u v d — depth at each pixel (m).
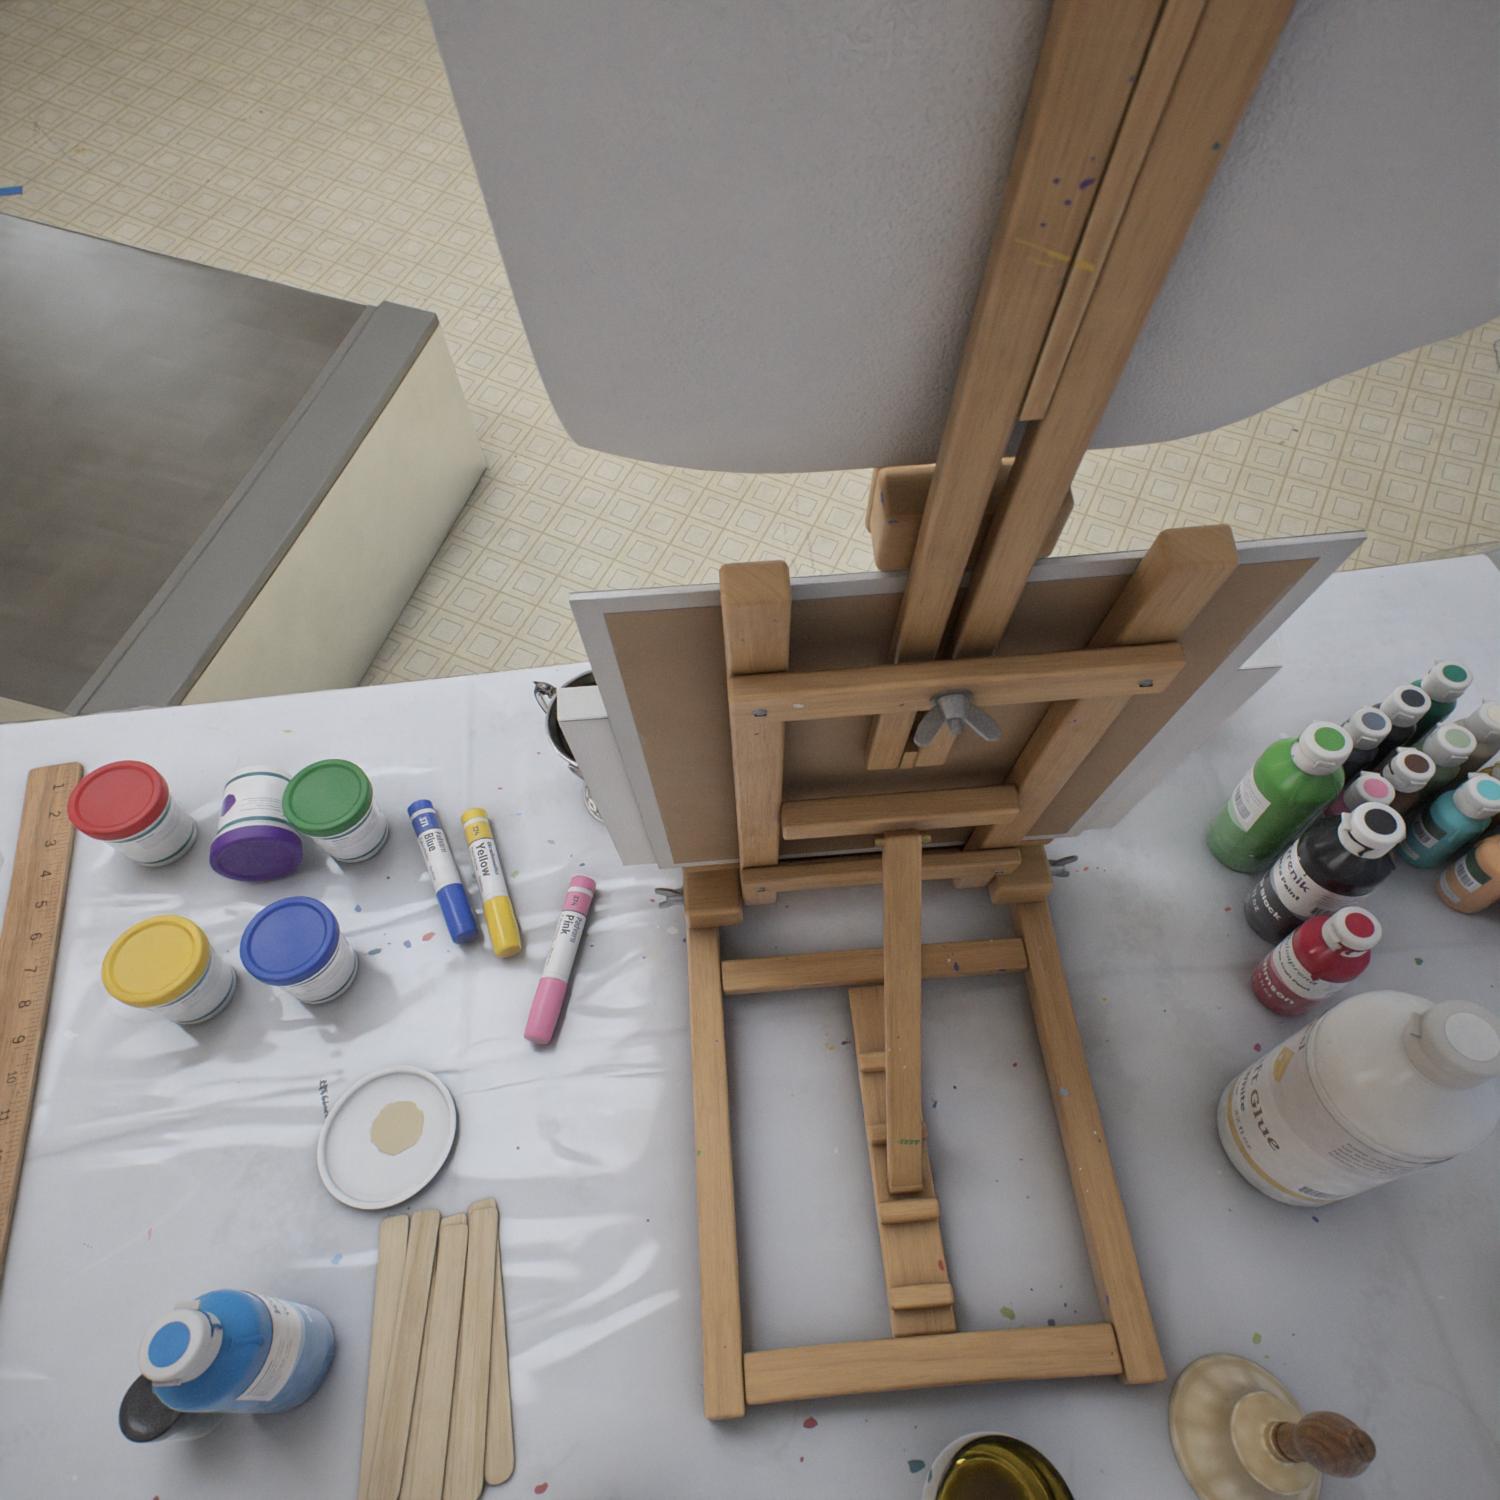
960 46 0.237
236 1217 0.780
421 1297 0.749
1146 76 0.234
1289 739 0.814
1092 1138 0.774
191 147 2.576
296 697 0.990
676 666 0.491
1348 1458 0.581
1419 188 0.286
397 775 0.950
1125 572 0.447
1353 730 0.859
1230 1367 0.723
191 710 0.984
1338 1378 0.731
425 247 2.425
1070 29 0.223
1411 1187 0.786
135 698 1.453
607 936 0.874
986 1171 0.787
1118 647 0.465
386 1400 0.722
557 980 0.836
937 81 0.243
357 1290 0.756
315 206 2.485
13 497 1.645
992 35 0.236
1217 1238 0.768
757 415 0.351
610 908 0.886
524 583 1.970
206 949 0.802
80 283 1.872
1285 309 0.324
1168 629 0.457
